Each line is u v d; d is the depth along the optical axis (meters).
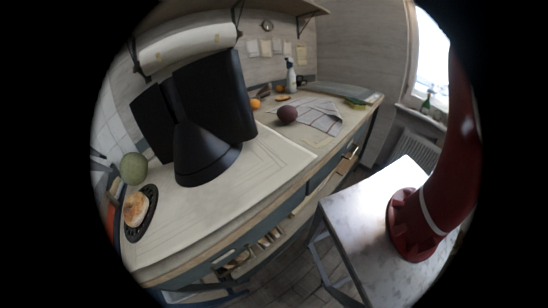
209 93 0.169
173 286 0.097
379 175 0.290
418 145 0.703
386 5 0.249
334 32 0.730
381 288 0.090
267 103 0.585
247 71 0.689
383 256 0.140
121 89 0.176
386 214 0.204
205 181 0.195
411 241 0.126
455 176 0.061
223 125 0.211
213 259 0.168
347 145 0.417
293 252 0.752
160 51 0.202
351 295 0.414
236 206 0.162
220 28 0.317
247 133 0.237
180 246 0.105
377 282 0.104
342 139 0.297
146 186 0.180
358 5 0.406
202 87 0.159
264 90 0.530
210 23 0.360
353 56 0.768
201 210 0.155
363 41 0.620
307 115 0.423
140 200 0.120
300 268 0.651
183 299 0.198
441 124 0.453
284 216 0.299
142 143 0.375
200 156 0.192
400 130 0.871
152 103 0.133
